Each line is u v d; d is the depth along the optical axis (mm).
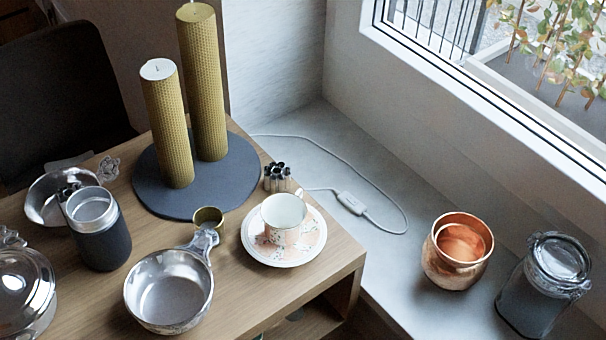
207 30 777
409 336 872
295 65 1172
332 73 1215
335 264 829
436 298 918
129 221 874
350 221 1033
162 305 767
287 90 1204
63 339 722
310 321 983
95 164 961
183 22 761
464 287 873
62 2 2488
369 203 1065
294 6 1064
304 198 921
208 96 858
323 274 816
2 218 866
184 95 1322
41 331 710
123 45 1582
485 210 1002
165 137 830
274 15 1045
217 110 889
